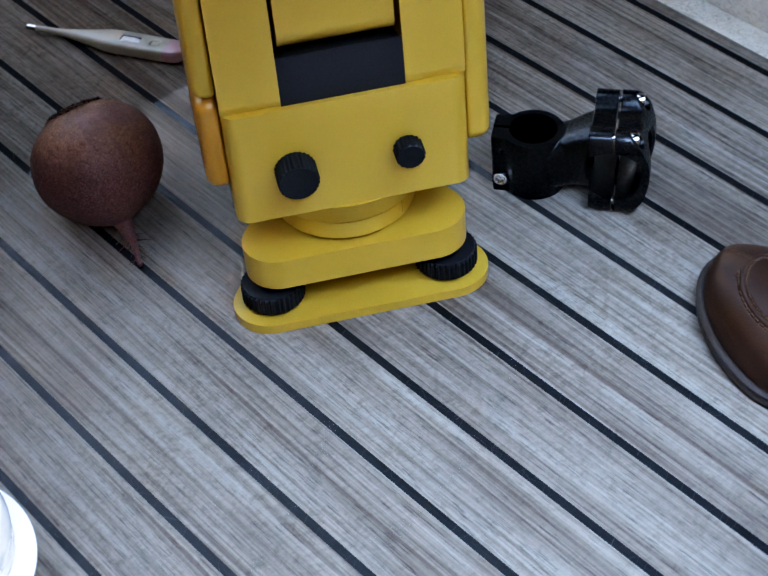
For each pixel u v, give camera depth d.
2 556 0.767
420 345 0.953
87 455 0.912
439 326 0.963
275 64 0.854
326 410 0.923
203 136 0.881
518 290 0.979
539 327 0.957
